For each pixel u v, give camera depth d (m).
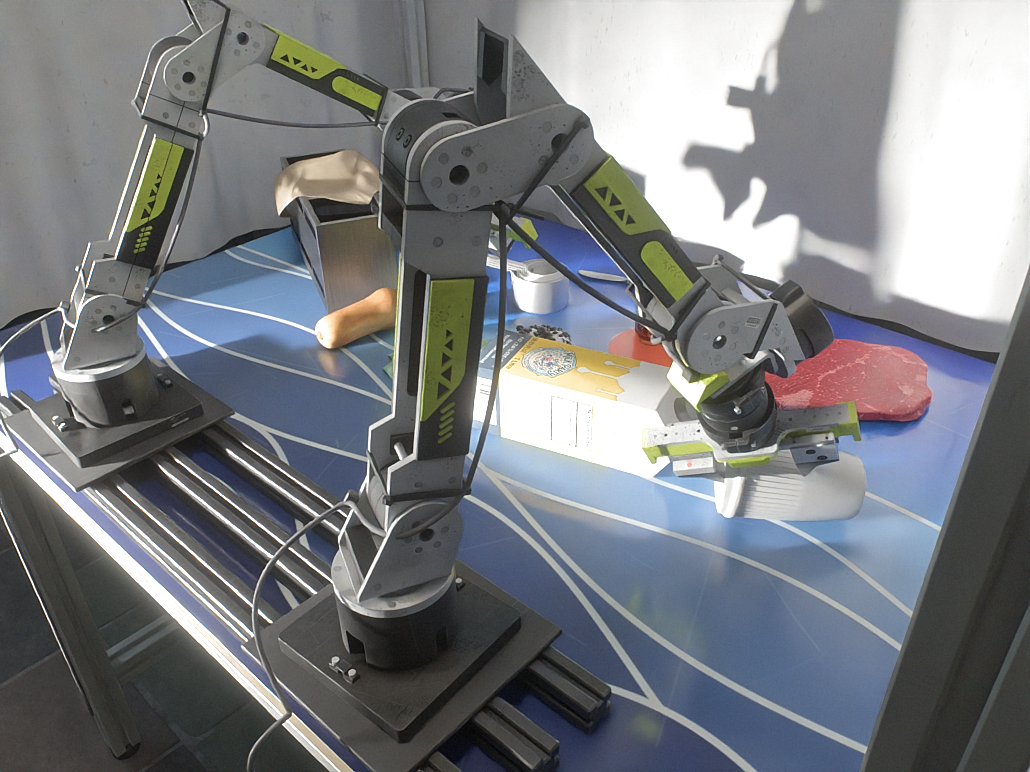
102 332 0.899
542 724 0.679
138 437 0.935
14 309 1.261
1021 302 0.191
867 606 0.776
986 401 0.206
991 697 0.239
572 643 0.745
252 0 1.348
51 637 1.870
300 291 1.324
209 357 1.161
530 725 0.643
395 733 0.621
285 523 0.880
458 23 1.525
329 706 0.653
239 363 1.147
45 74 1.180
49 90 1.191
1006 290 1.095
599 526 0.869
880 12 1.056
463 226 0.510
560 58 1.411
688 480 0.928
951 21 1.009
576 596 0.791
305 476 0.898
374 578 0.617
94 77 1.238
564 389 0.924
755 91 1.213
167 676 1.779
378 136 1.649
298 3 1.411
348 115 1.571
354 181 1.335
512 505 0.898
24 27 1.145
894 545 0.840
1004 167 1.030
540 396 0.943
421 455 0.580
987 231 1.072
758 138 1.242
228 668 0.807
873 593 0.789
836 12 1.098
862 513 0.880
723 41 1.207
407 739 0.627
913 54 1.043
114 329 0.903
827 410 0.735
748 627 0.757
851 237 1.193
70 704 1.725
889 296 1.201
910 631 0.248
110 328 0.900
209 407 0.995
